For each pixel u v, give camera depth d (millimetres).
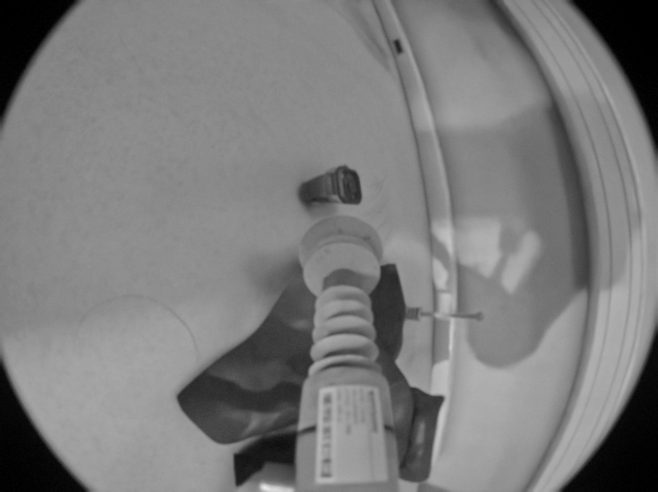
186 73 113
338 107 235
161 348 96
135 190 95
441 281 404
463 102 396
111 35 68
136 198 95
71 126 64
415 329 337
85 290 71
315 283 80
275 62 171
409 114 431
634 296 137
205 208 125
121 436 64
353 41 295
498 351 355
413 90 424
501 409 326
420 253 370
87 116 70
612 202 176
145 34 85
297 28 197
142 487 57
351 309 58
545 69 233
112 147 84
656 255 119
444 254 401
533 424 264
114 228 86
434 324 410
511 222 352
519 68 293
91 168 76
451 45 387
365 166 262
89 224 76
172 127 109
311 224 189
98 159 78
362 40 323
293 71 188
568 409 206
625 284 155
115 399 70
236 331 132
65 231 65
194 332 112
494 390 347
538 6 176
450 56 396
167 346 99
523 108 309
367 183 261
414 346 333
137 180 95
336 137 226
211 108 128
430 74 437
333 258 75
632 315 135
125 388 76
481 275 393
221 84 133
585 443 131
